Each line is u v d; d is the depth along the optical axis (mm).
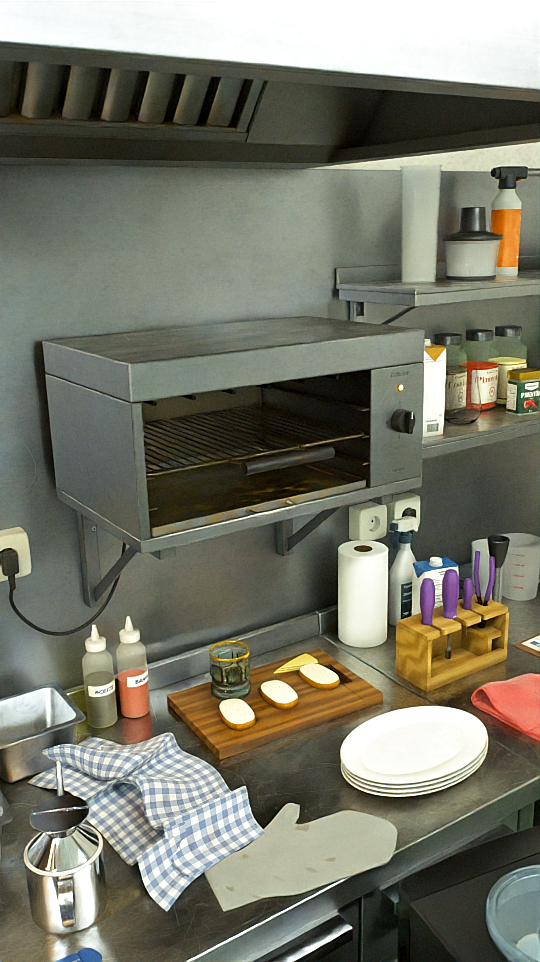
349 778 1526
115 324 1678
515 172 2018
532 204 2231
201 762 1610
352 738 1601
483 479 2363
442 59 725
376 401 1562
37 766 1574
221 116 1468
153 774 1573
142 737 1699
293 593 2079
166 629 1901
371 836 1397
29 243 1554
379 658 1982
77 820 1217
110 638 1828
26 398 1614
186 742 1678
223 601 1969
